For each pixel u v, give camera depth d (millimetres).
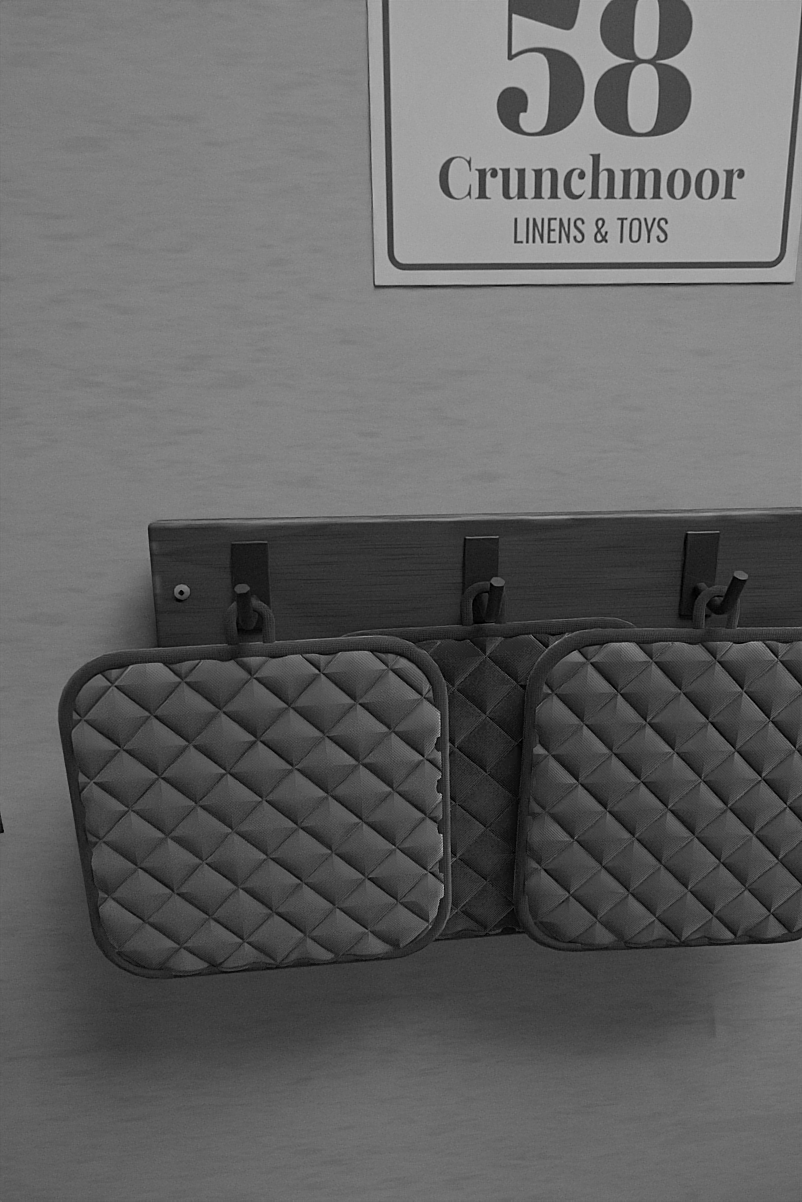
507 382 402
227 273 379
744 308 403
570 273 391
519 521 391
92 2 348
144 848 390
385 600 395
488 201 380
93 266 373
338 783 389
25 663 416
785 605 414
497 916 432
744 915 427
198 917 403
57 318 377
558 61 368
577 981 493
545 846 406
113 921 400
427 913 415
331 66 362
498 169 377
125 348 383
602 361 404
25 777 431
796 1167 545
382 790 392
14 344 378
